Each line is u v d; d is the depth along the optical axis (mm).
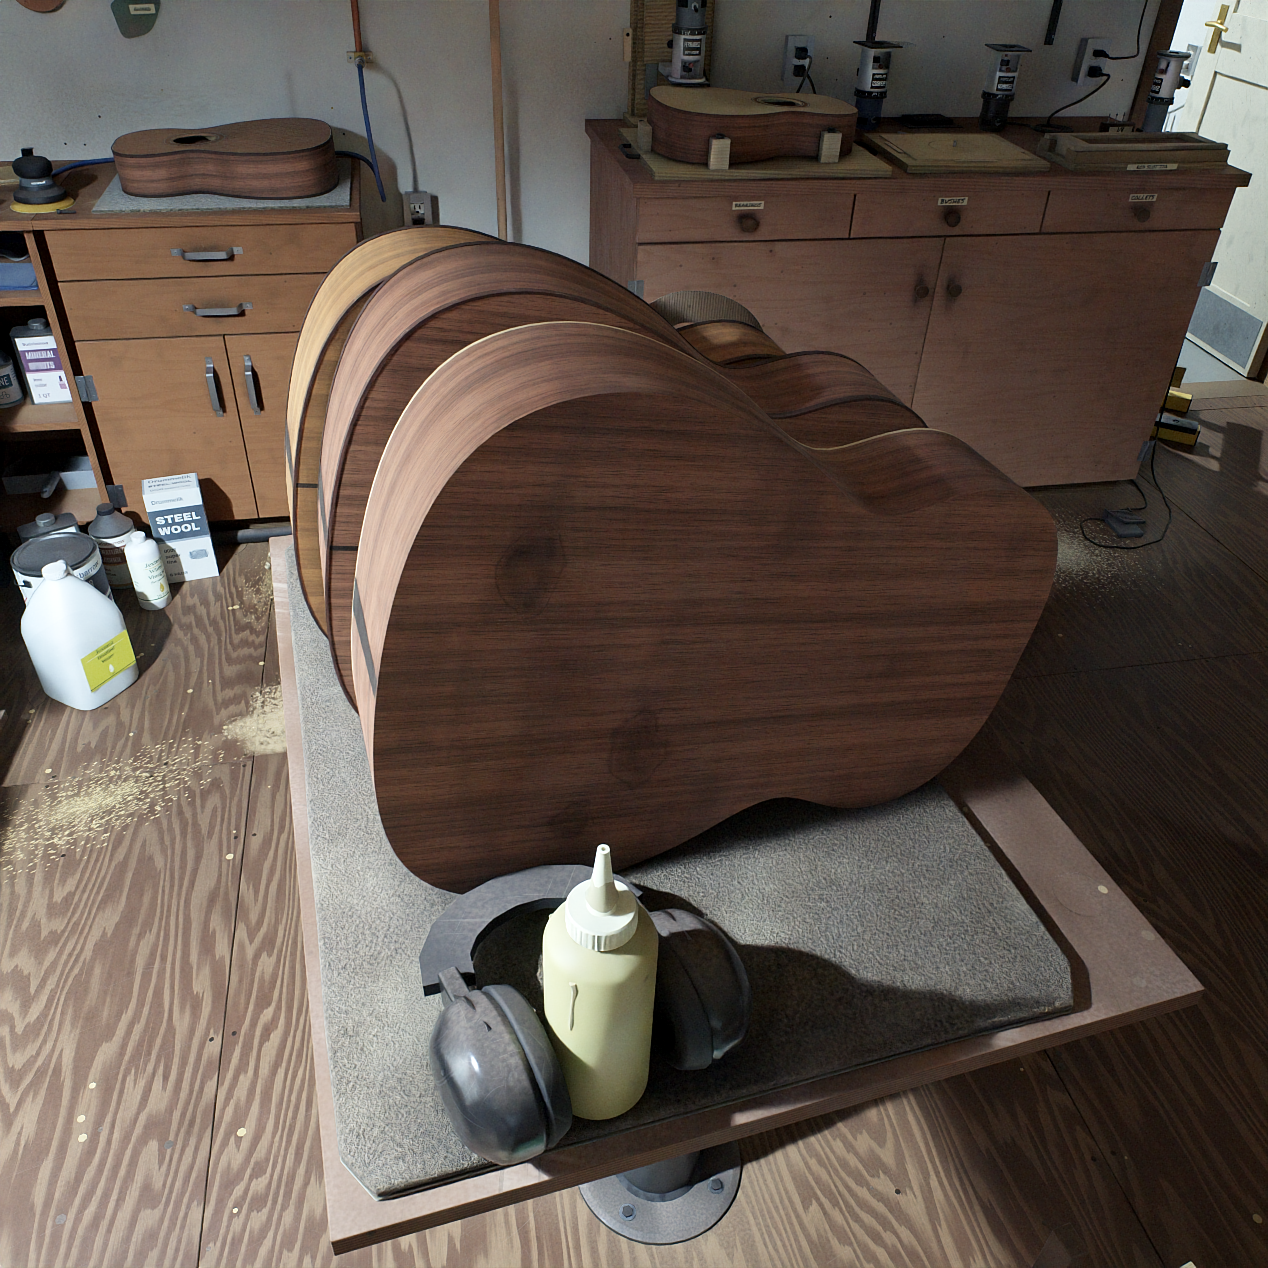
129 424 2478
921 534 739
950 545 756
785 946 787
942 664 829
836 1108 718
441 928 746
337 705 984
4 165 2510
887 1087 723
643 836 822
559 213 2874
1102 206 2503
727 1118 694
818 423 851
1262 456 3306
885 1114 1558
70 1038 1611
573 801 771
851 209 2392
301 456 862
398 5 2522
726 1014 659
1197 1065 1636
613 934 587
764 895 824
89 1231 1392
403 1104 680
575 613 672
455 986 690
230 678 2294
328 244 2332
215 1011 1656
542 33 2615
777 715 795
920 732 869
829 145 2357
